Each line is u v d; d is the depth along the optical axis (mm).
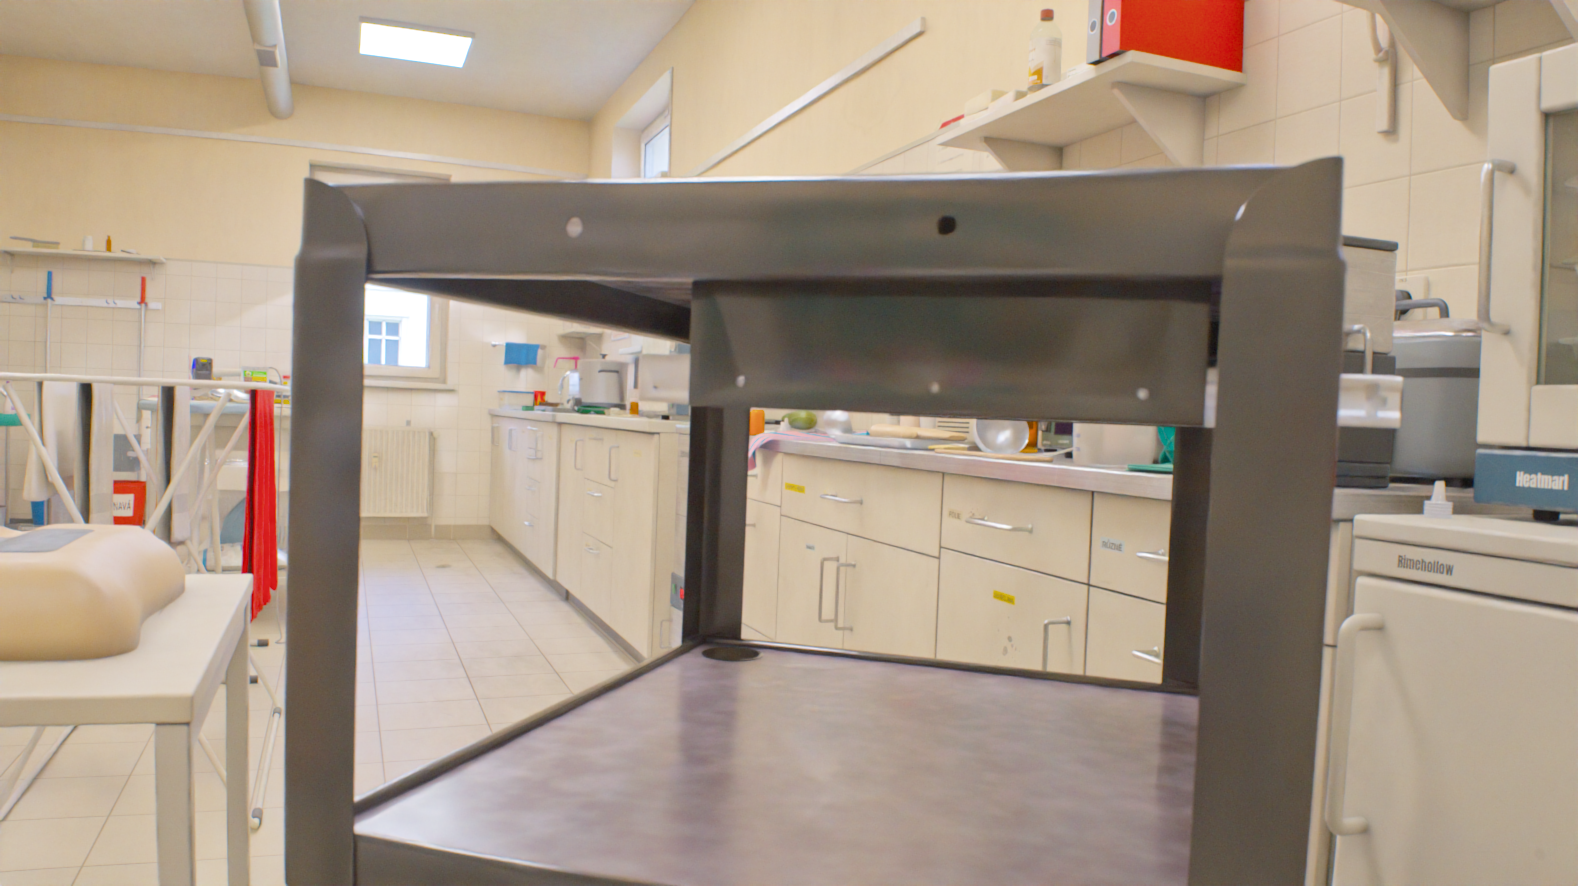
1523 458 1097
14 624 866
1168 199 529
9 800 2440
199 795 2627
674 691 1075
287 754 677
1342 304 506
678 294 1090
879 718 1010
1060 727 1008
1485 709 982
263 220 7259
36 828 2343
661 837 712
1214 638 524
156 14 5920
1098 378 588
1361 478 1276
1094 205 539
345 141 7418
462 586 5815
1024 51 2826
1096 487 1515
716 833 722
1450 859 1007
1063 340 593
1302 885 517
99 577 923
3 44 6453
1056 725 1014
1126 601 1482
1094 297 588
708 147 5318
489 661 4152
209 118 7103
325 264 659
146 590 1067
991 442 1966
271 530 3037
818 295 630
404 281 742
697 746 904
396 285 736
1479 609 992
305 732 672
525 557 6740
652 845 698
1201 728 527
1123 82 2140
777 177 586
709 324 650
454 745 3124
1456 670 1012
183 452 2496
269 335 7309
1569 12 1407
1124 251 535
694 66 5561
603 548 4505
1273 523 516
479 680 3864
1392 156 1809
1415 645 1054
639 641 3922
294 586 672
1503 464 1117
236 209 7195
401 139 7547
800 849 701
